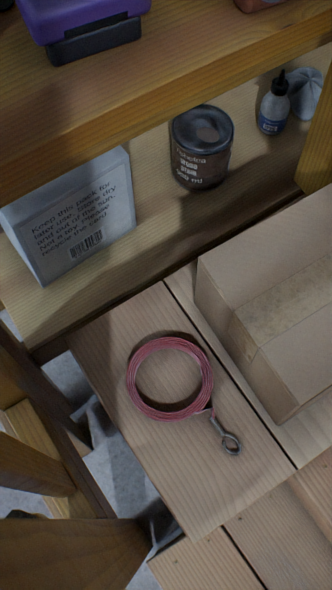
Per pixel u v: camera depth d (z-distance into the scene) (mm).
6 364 635
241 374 729
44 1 453
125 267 991
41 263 901
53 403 958
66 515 612
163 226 1028
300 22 543
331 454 863
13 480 394
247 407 710
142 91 496
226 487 665
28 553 254
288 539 973
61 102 490
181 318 761
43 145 472
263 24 539
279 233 662
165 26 534
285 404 615
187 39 527
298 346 602
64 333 959
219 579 940
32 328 939
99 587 357
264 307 621
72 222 869
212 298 673
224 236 1036
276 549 965
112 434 1237
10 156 464
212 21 539
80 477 691
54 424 783
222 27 535
